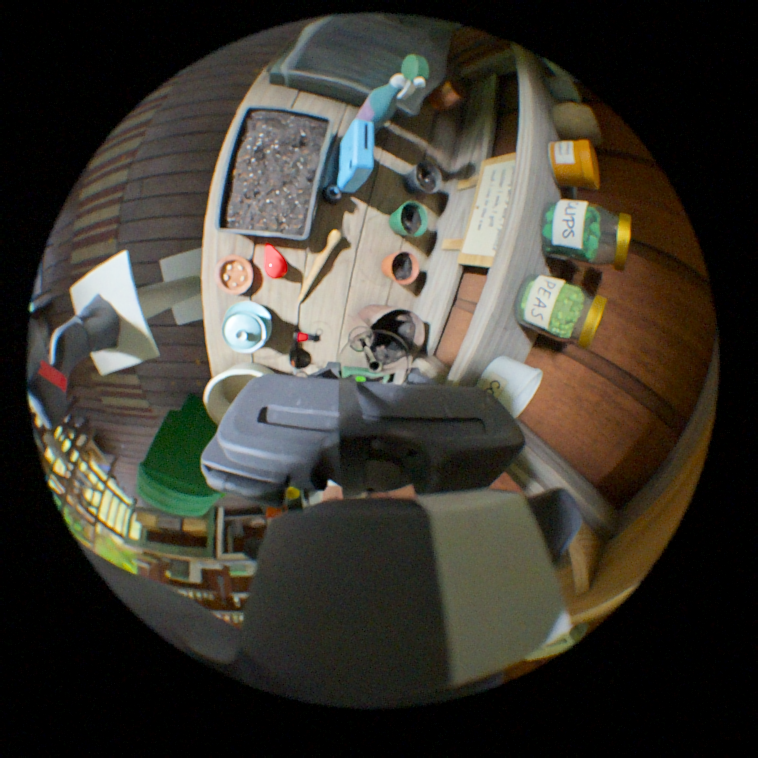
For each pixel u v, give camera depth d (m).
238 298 0.365
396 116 0.240
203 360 1.063
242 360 0.438
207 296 0.328
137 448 0.976
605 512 0.097
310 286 0.427
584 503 0.124
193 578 0.835
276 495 0.066
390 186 0.368
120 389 0.744
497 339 0.208
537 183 0.114
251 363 0.444
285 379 0.128
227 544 1.688
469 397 0.127
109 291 0.206
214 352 0.393
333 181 0.319
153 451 0.573
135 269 0.561
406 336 0.465
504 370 0.205
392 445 0.079
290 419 0.098
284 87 0.129
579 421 0.207
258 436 0.080
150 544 0.746
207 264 0.297
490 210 0.294
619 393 0.147
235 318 0.326
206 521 1.588
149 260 0.599
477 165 0.302
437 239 0.468
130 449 0.928
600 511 0.102
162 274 0.689
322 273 0.424
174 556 0.853
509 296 0.178
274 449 0.076
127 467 0.943
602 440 0.163
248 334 0.348
